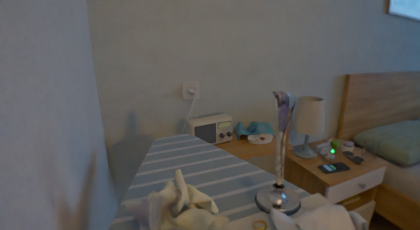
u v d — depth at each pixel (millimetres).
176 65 972
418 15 1511
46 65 334
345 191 1027
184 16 928
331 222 278
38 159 266
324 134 1437
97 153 714
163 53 939
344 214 278
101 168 749
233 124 1161
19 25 241
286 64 1180
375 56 1431
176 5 904
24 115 243
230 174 477
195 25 955
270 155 1313
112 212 833
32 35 282
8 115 205
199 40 979
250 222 342
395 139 1245
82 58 642
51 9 371
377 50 1424
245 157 907
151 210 309
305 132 1122
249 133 1075
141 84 940
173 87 993
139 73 925
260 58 1113
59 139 361
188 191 350
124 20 850
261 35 1081
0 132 186
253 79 1131
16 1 230
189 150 591
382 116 1568
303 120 1121
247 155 908
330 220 280
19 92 235
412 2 1445
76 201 402
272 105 1219
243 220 347
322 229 271
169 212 341
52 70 362
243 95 1135
